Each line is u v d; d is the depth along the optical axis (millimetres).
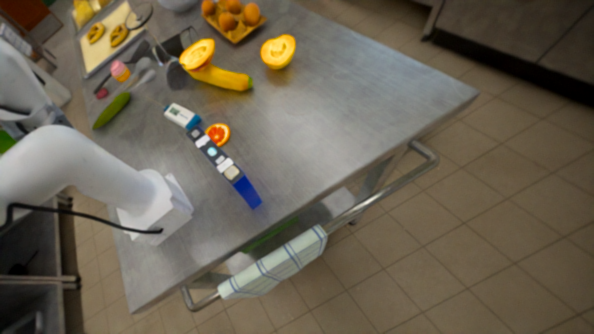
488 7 1020
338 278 1079
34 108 319
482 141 1070
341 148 408
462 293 901
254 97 538
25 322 1469
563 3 841
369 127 404
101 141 718
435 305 917
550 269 837
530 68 1056
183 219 460
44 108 334
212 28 724
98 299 1569
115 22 1052
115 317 1462
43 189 299
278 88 521
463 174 1049
